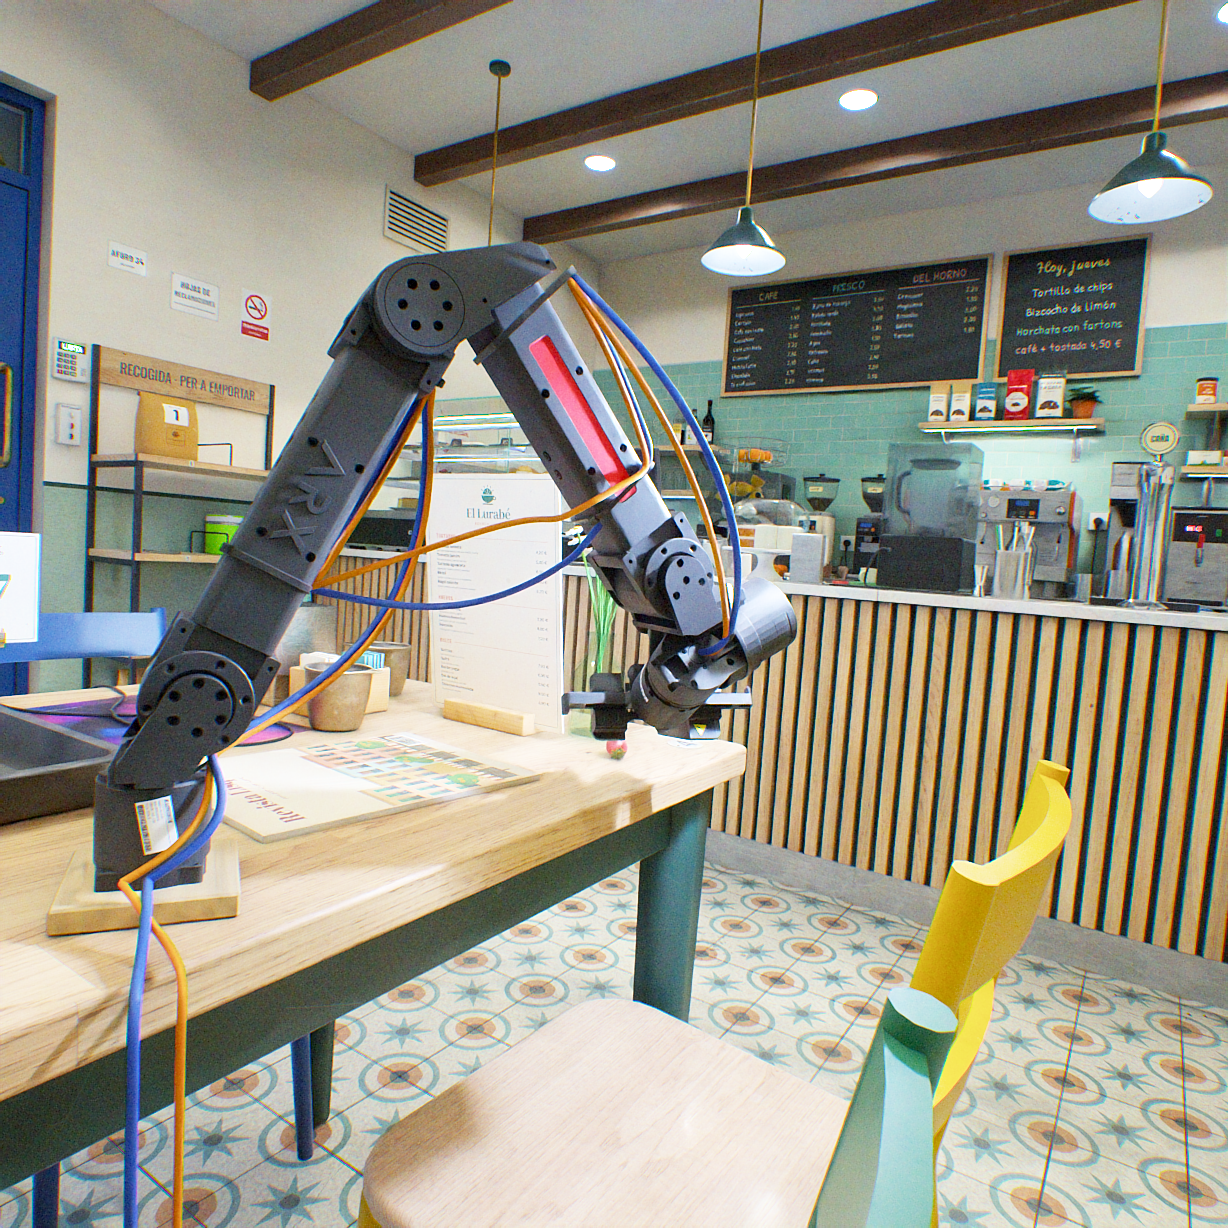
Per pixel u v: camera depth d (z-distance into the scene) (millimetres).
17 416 3040
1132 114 3317
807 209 4684
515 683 987
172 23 3266
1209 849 1942
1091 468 4150
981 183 4221
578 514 605
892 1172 212
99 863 458
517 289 513
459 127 4020
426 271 486
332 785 703
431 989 1796
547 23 3173
